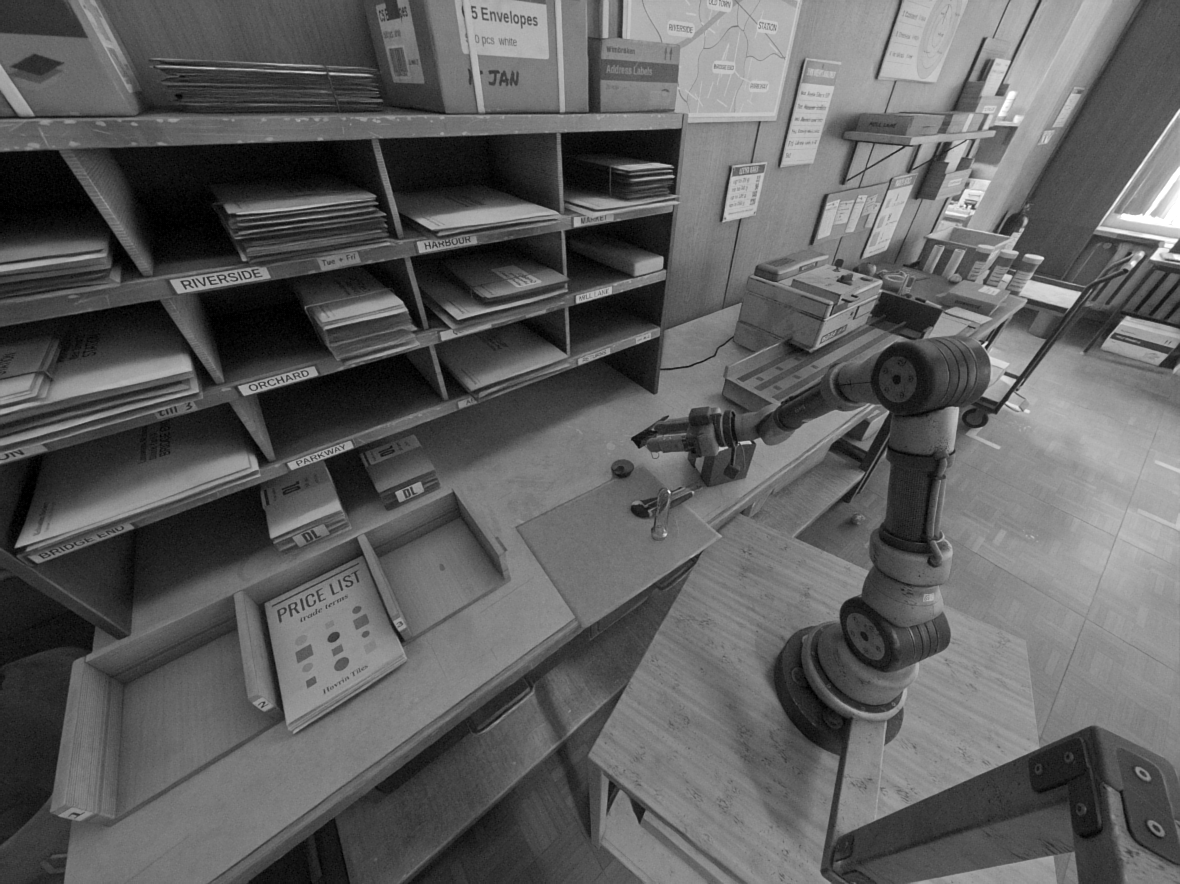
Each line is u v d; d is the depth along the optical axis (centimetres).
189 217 65.2
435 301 74.4
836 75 139.8
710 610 75.8
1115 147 331.8
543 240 82.6
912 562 44.7
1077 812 21.0
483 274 78.1
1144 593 171.7
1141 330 320.3
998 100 208.3
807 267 132.1
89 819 46.3
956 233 256.1
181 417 70.7
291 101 52.8
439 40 53.7
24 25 35.9
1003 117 360.8
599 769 59.3
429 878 105.4
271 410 76.2
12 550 52.2
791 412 63.8
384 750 54.8
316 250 54.0
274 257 51.6
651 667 68.1
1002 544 188.9
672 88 80.1
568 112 68.2
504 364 84.1
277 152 67.6
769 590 79.2
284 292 77.3
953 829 29.4
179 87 47.1
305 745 55.0
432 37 53.2
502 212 68.5
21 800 83.2
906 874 36.2
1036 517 201.6
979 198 377.3
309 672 58.1
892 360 42.2
